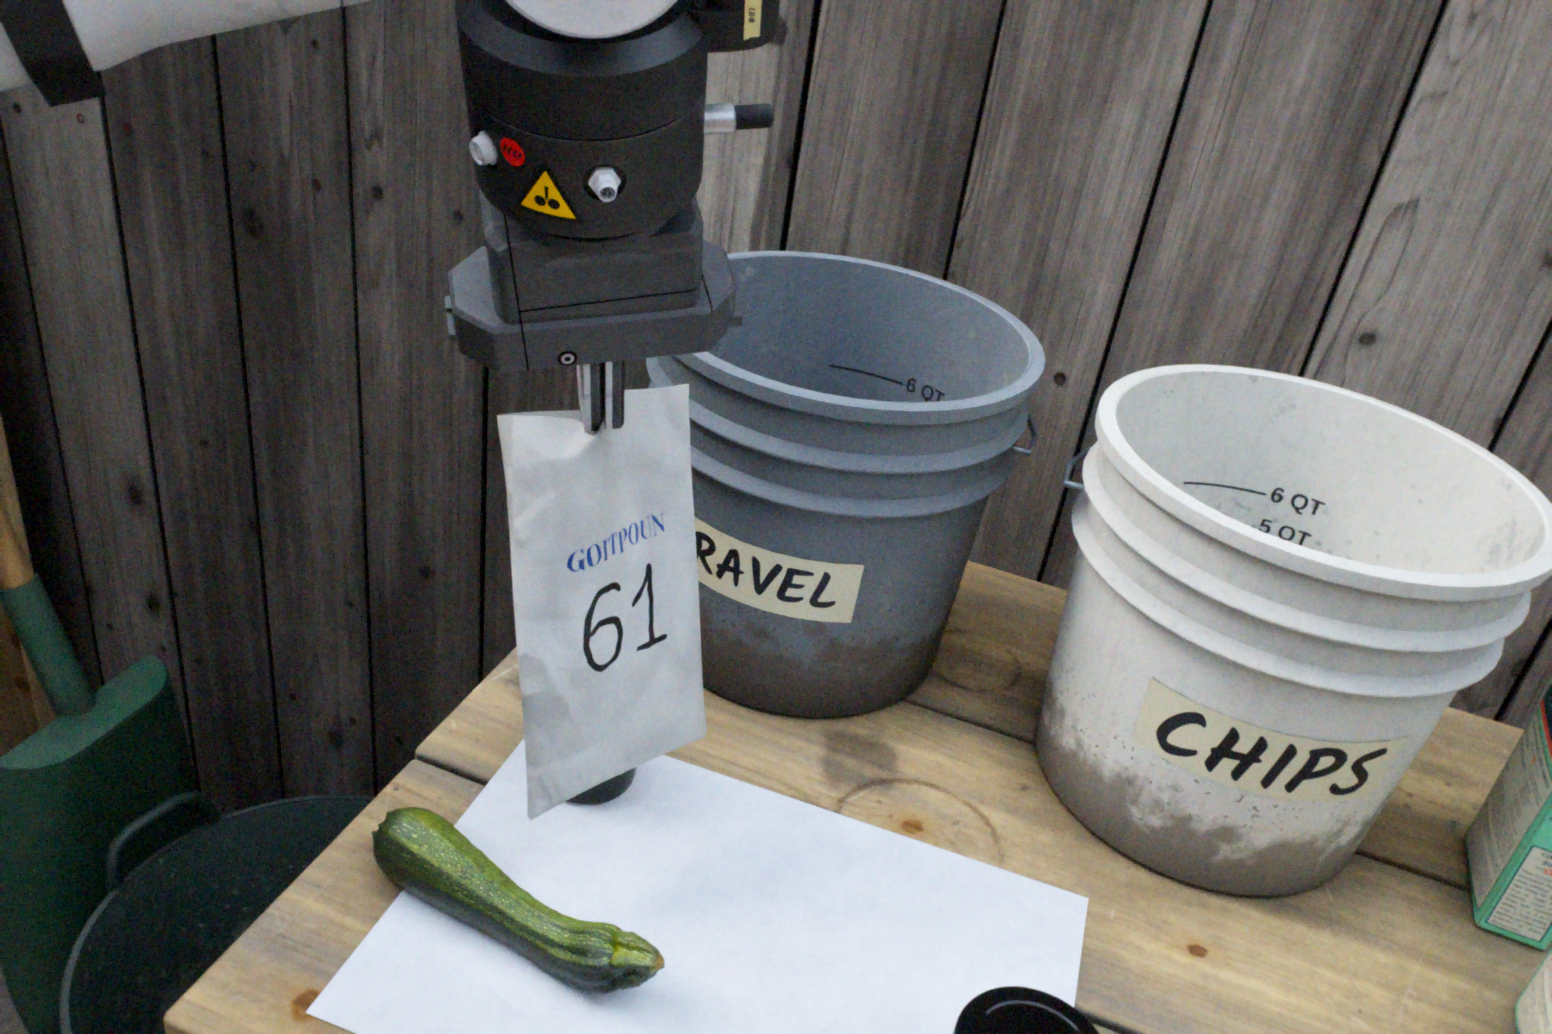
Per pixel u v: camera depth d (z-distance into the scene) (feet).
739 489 2.360
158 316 4.300
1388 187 2.768
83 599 5.175
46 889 4.211
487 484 4.109
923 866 2.343
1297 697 2.099
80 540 5.005
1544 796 2.266
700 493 2.474
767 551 2.439
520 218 1.484
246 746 5.221
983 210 3.117
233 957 1.980
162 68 3.827
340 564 4.524
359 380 4.114
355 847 2.206
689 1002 2.016
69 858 4.210
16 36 1.209
